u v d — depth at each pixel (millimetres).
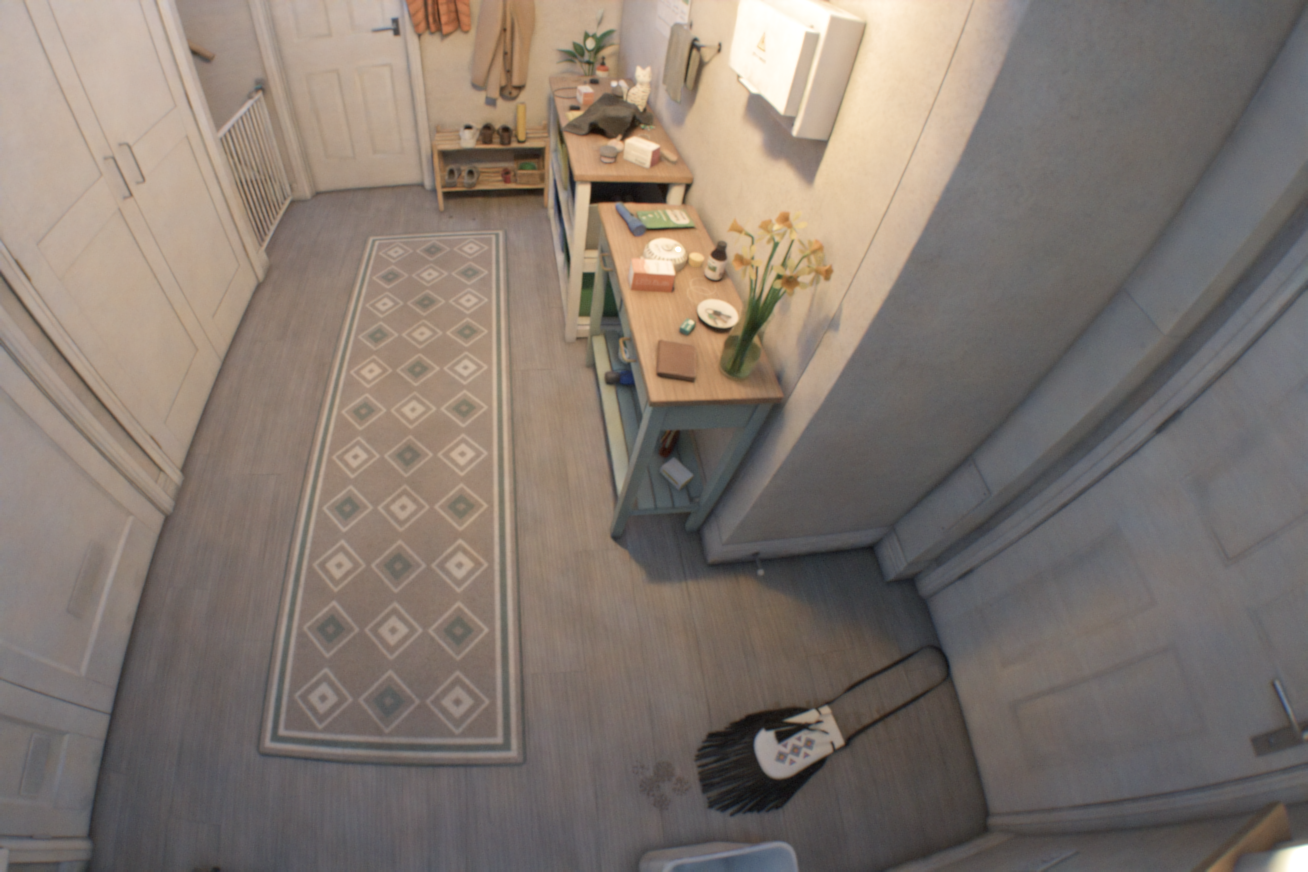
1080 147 545
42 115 1126
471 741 1369
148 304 1741
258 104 2606
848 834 1136
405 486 1901
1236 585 541
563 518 1821
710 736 1351
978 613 1305
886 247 792
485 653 1532
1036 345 901
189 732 1345
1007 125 543
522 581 1682
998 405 1074
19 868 826
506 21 2318
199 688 1434
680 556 1721
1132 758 696
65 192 1270
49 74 1119
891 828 1126
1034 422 1028
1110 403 843
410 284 2619
